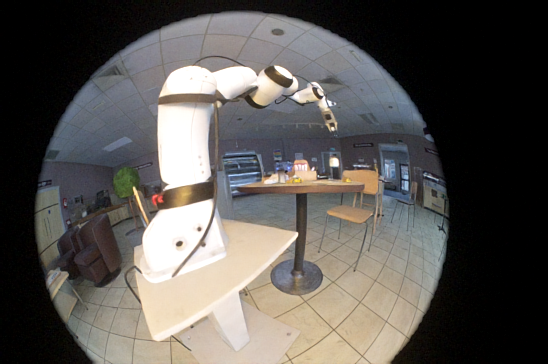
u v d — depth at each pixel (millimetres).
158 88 1219
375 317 306
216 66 1095
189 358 358
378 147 2939
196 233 226
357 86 834
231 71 189
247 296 830
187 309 125
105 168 3524
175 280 179
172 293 150
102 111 775
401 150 2658
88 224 881
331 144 5387
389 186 4927
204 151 227
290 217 2369
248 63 1082
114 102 825
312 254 1177
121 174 902
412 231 734
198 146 210
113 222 3718
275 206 3358
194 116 169
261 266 200
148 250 182
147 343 374
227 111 3016
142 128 2477
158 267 189
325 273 880
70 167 1116
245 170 6316
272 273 1020
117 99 812
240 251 253
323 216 2167
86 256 577
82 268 541
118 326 391
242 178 6372
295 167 755
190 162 208
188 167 209
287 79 215
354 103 1564
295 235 288
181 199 211
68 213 1285
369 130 2766
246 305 737
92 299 480
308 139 5917
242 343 432
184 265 205
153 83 1006
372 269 687
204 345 451
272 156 6601
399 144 1671
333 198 3601
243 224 404
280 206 3296
